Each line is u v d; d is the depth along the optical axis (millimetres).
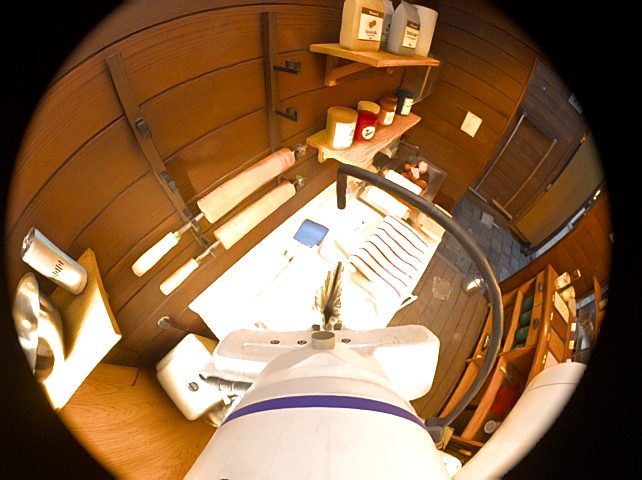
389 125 770
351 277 901
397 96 772
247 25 266
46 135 116
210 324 770
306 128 652
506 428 63
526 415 56
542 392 59
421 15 400
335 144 632
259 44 321
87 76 124
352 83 641
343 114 559
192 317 798
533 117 1099
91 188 248
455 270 1898
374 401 60
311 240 980
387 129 748
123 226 354
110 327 224
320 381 73
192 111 336
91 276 262
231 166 520
